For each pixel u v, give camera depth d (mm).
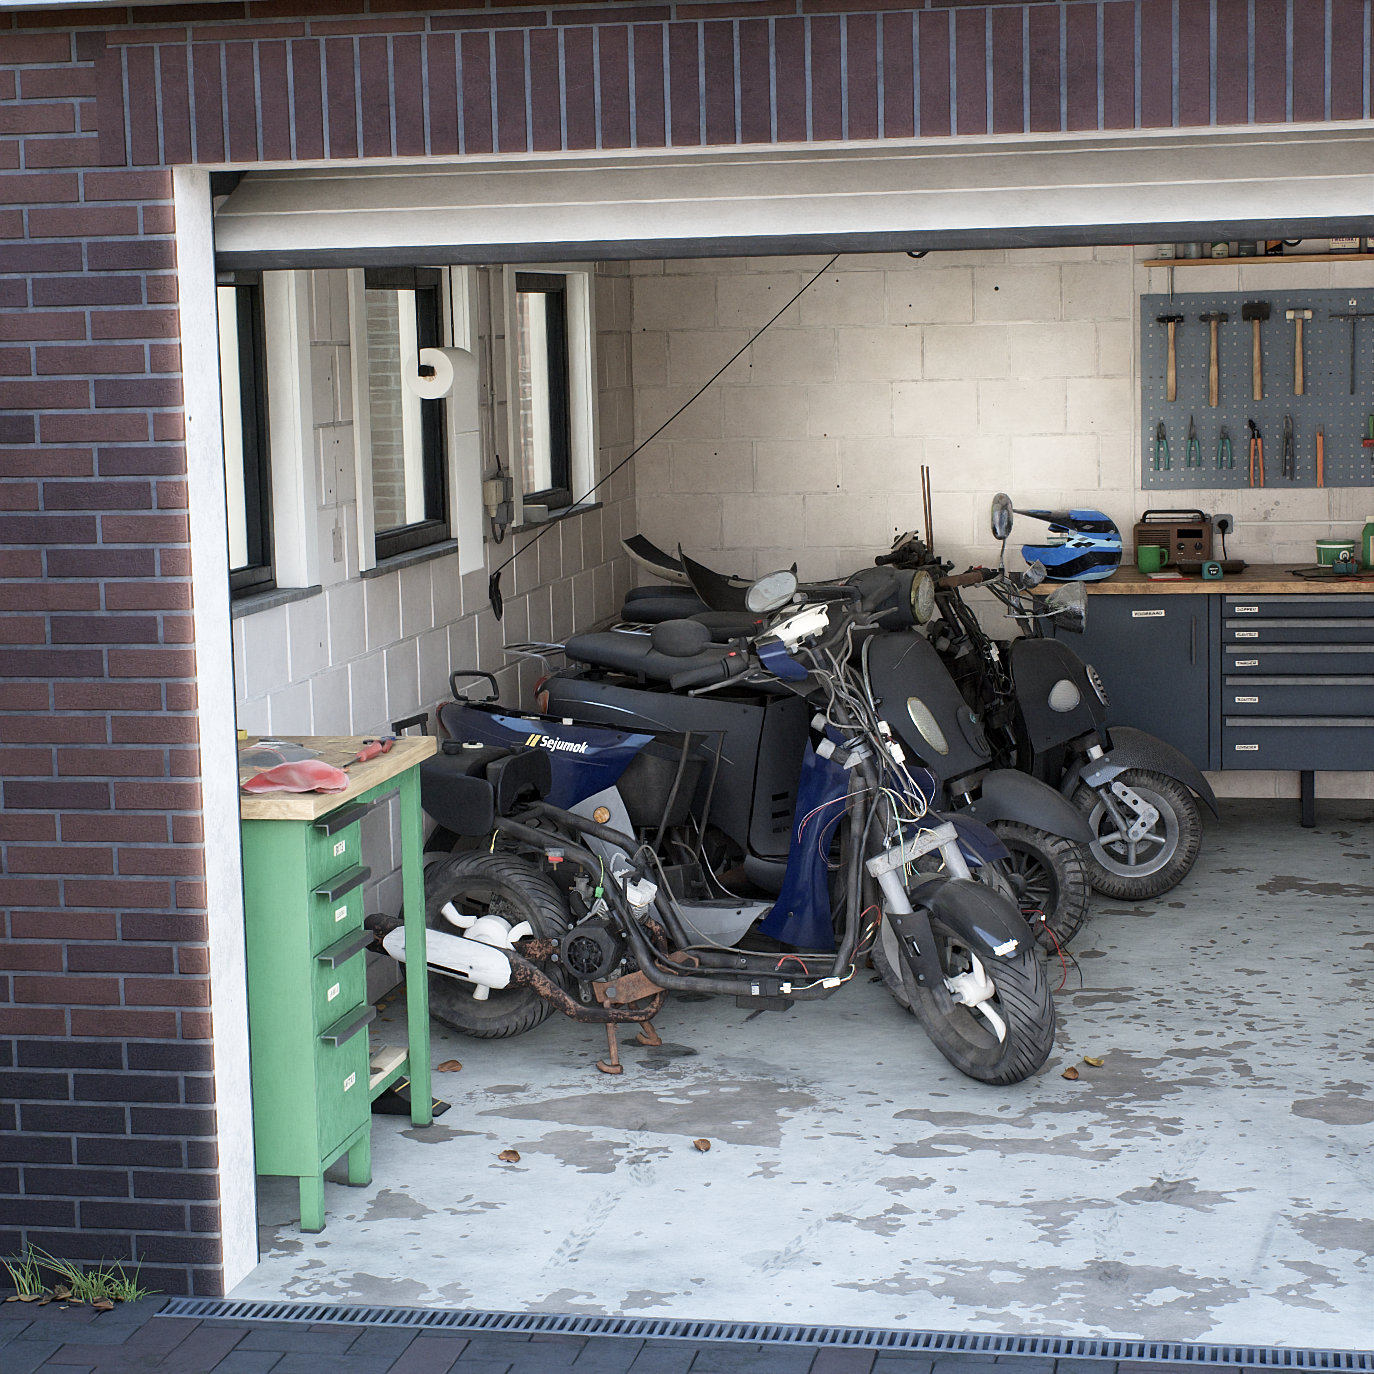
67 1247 5548
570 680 8608
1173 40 4870
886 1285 5478
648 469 11112
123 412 5317
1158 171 5356
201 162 5224
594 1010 7056
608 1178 6206
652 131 5057
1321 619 9999
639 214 5442
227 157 5217
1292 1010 7540
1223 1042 7228
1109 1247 5670
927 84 4954
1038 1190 6047
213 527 5451
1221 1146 6334
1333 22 4813
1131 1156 6274
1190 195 5242
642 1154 6378
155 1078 5468
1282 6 4825
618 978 7097
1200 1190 6022
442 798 7090
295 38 5165
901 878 7415
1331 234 5096
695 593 10078
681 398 11053
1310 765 10075
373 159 5165
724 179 5550
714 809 8337
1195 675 10113
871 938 7043
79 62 5249
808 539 11025
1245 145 5429
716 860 8461
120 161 5253
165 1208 5498
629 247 5337
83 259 5295
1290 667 10046
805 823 7432
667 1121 6635
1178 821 8928
